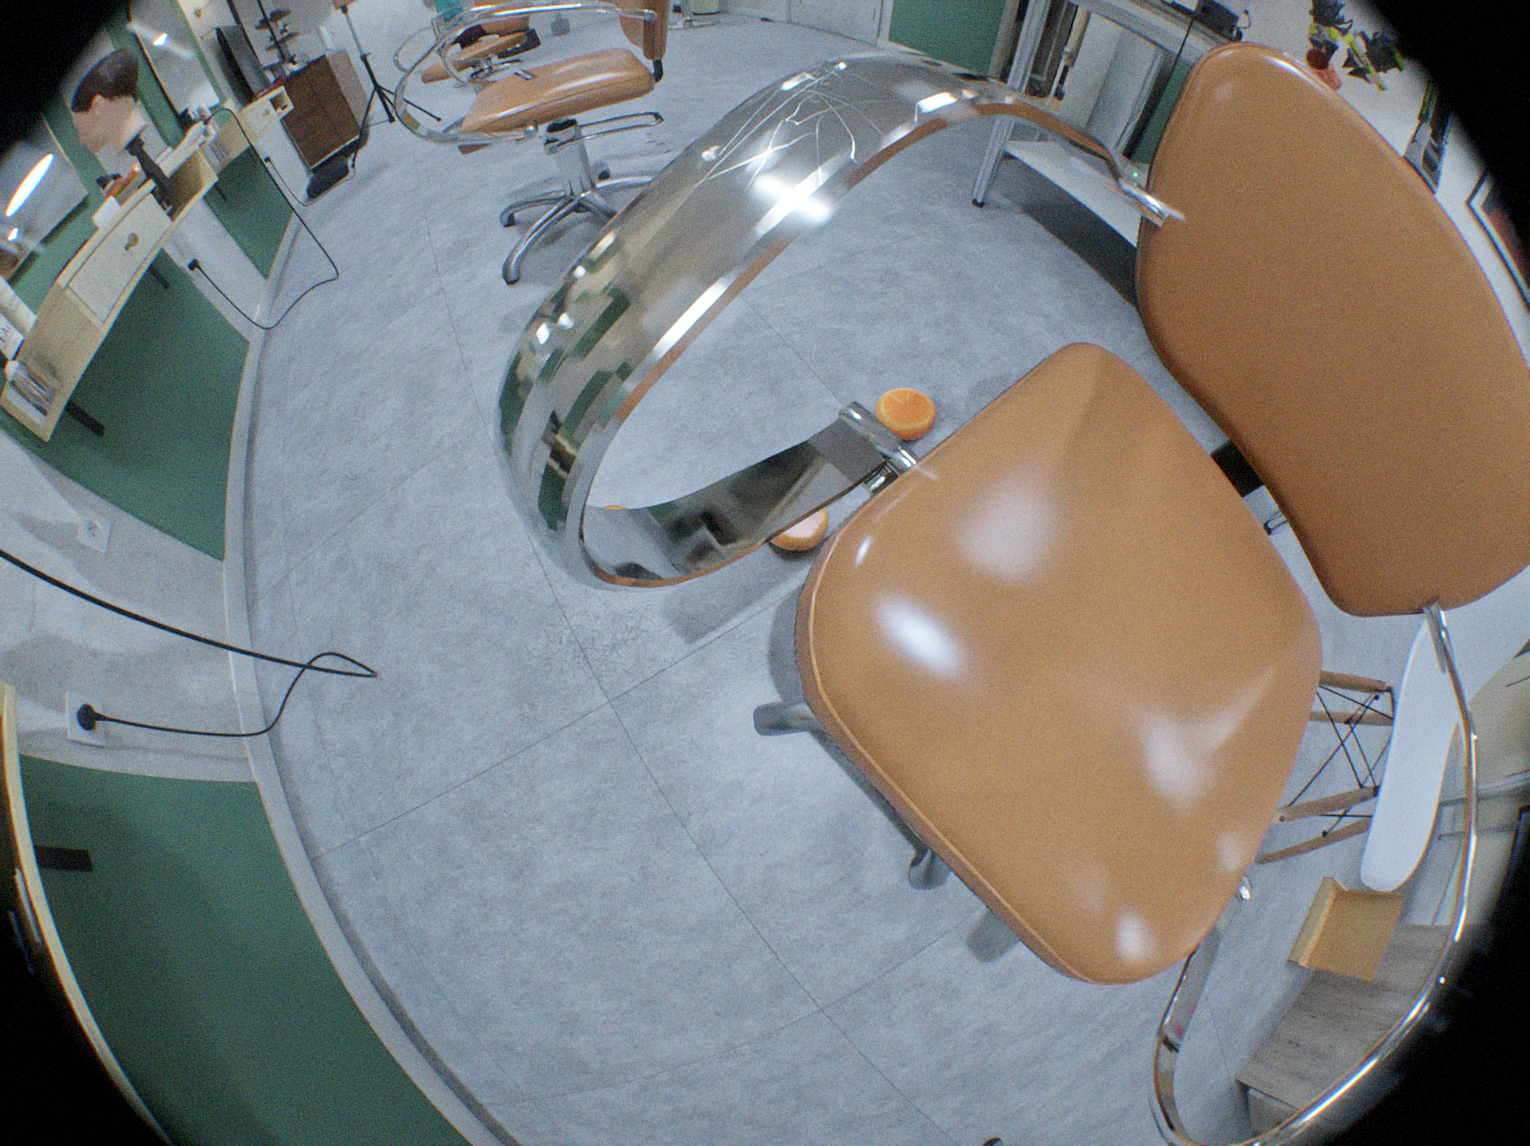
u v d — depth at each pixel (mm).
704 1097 438
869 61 90
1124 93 908
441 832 604
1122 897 196
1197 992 152
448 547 774
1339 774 506
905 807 263
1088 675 241
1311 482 222
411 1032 440
